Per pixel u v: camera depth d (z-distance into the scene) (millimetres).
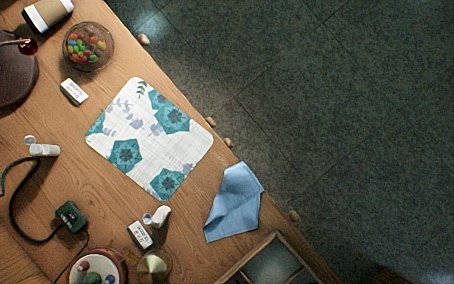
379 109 1988
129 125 1183
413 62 1997
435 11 2006
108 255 1113
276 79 1995
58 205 1177
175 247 1171
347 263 1959
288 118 1987
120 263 1136
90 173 1180
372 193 1972
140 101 1186
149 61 1192
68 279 1111
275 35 2004
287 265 1161
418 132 1983
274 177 1976
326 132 1984
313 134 1984
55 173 1180
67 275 1111
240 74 1996
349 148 1981
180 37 2004
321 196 1972
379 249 1961
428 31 2002
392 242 1963
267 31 2004
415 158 1978
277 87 1993
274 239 1164
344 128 1985
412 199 1970
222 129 1986
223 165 1180
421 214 1967
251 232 1172
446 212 1968
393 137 1982
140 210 1175
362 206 1970
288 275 1160
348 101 1990
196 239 1172
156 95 1187
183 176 1177
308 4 2009
